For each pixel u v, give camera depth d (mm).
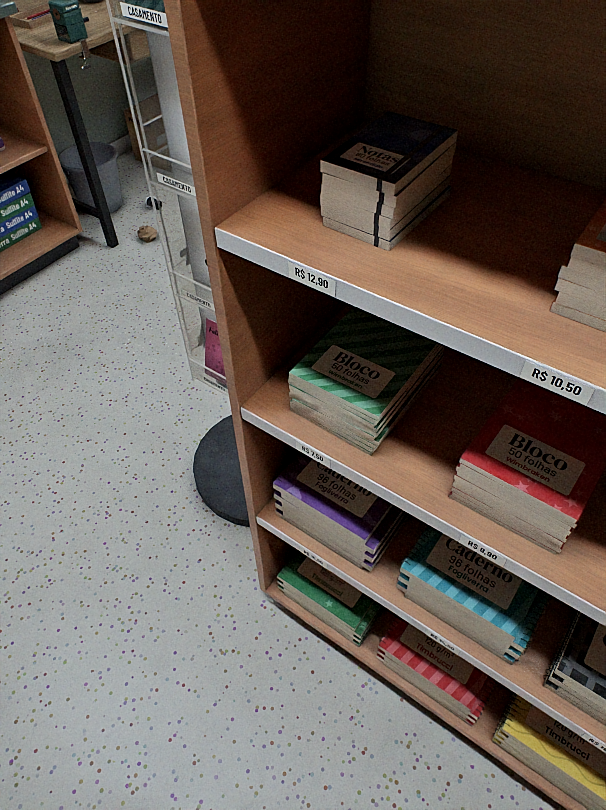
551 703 958
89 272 2472
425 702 1277
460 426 907
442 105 787
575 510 707
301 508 1101
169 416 1955
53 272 2477
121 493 1765
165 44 917
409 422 914
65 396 2023
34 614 1534
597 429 784
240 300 812
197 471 1768
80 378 2077
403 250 662
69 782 1293
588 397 534
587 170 731
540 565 758
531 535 770
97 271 2476
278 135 725
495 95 740
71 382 2065
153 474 1807
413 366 866
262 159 720
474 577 996
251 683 1413
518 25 680
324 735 1339
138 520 1705
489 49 712
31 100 2114
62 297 2369
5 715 1382
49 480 1801
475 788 1270
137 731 1353
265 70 658
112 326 2251
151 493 1763
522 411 807
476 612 958
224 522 1694
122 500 1749
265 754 1317
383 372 860
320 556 1131
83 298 2362
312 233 687
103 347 2177
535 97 715
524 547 775
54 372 2098
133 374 2084
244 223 704
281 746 1327
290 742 1331
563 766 1113
